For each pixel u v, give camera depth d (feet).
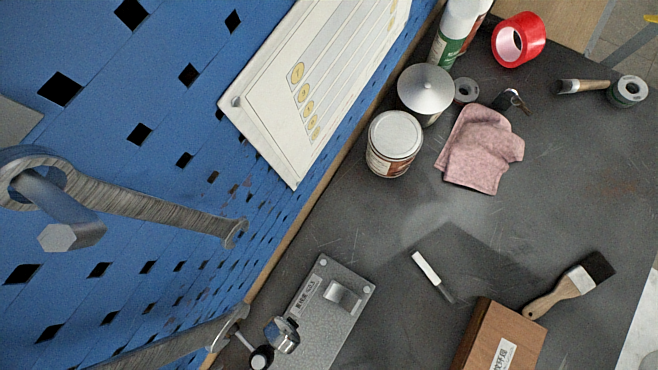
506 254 2.074
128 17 0.421
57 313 0.499
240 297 1.457
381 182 2.204
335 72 0.997
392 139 1.850
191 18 0.431
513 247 2.085
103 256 0.521
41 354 0.516
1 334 0.428
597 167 2.215
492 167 2.163
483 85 2.385
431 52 2.173
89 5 0.319
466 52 2.459
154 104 0.451
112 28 0.349
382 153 1.823
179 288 0.837
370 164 2.156
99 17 0.332
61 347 0.550
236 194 0.850
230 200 0.836
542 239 2.095
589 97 2.351
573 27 3.067
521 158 2.186
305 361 1.881
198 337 0.713
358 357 1.930
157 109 0.462
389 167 1.973
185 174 0.602
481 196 2.172
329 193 2.189
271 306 2.009
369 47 1.173
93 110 0.378
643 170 2.206
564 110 2.327
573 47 3.012
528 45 2.113
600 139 2.267
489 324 1.798
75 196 0.279
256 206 1.032
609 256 2.064
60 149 0.368
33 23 0.287
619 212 2.135
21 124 0.314
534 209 2.146
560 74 2.402
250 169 0.848
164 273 0.726
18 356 0.475
